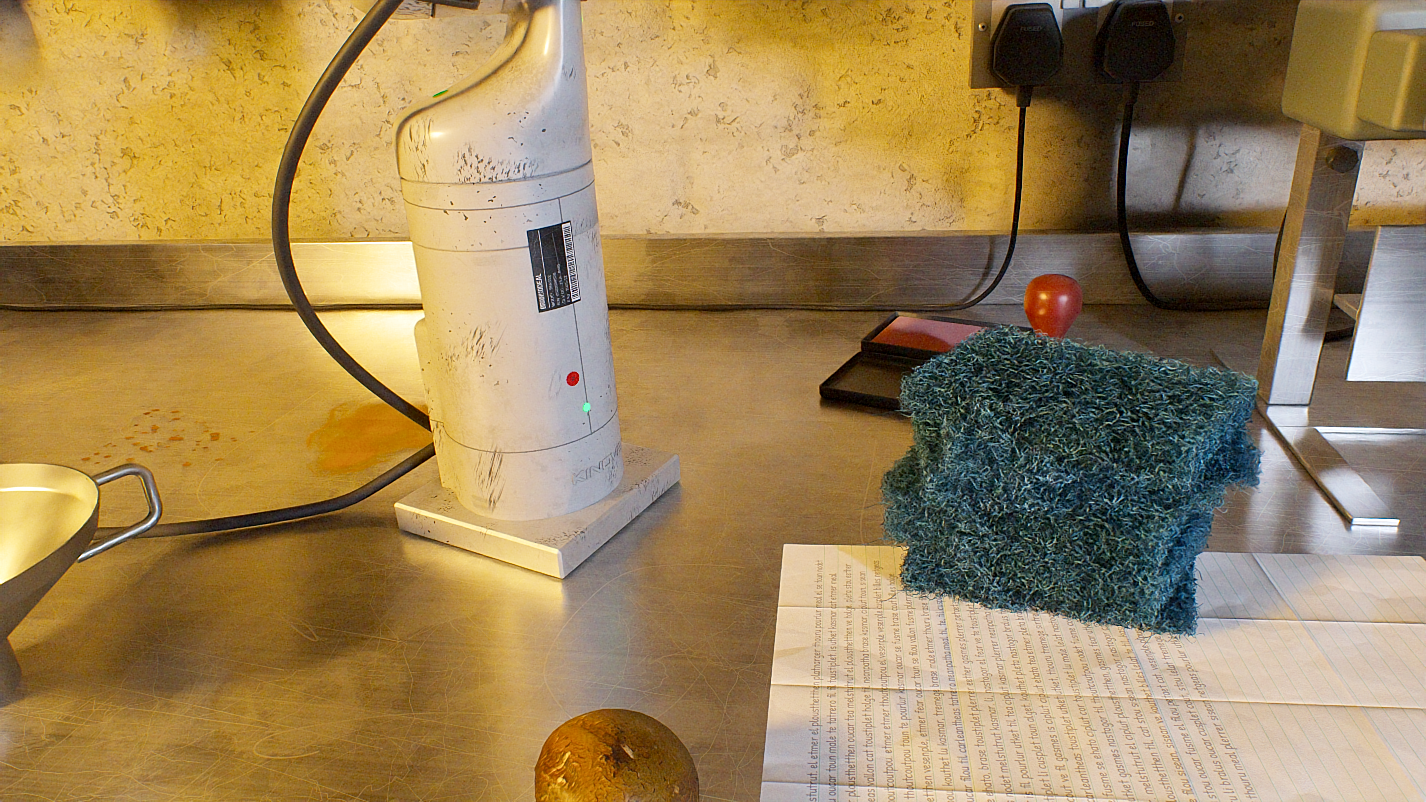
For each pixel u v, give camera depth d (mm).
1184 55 738
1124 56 676
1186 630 412
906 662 408
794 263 827
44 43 881
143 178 924
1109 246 780
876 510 523
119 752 386
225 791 364
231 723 398
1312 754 351
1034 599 431
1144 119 763
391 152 874
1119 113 765
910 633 426
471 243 442
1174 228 779
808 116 805
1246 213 776
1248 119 753
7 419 703
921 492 426
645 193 847
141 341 847
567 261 460
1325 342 703
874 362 705
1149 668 397
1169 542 411
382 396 528
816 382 686
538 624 447
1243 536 482
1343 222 556
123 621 467
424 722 392
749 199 837
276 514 541
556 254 454
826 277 828
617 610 454
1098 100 759
